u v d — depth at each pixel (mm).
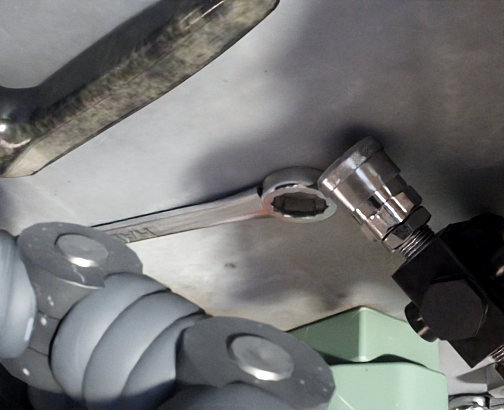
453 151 271
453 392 527
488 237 257
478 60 228
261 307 405
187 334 67
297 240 337
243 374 64
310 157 280
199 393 61
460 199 299
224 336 69
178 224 317
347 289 379
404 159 277
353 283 372
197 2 193
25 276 71
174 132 271
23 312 70
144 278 74
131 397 66
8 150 239
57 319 71
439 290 242
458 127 258
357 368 377
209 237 339
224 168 290
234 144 276
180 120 265
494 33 217
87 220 333
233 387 61
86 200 317
